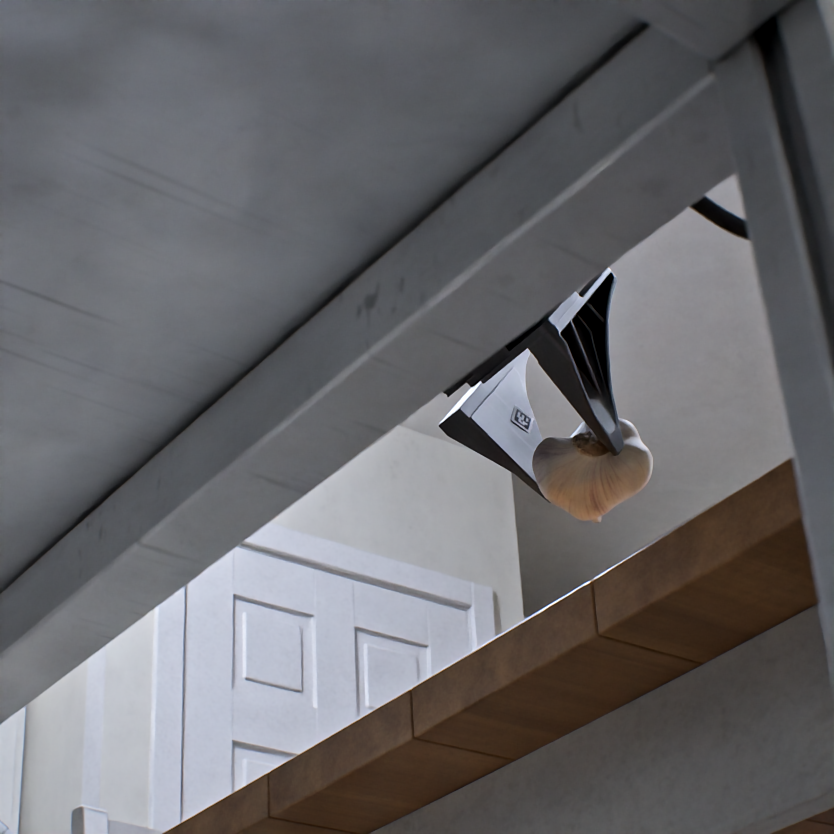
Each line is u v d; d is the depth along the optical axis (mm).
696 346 3629
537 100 496
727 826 758
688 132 454
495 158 512
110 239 542
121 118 493
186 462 628
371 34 469
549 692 826
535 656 804
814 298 378
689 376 3730
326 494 3612
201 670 3193
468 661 850
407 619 3583
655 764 812
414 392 560
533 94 493
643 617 756
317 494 3596
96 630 708
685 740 800
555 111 492
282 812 965
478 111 499
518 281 510
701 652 794
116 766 2976
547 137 492
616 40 475
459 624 3669
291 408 572
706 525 729
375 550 3621
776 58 423
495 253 498
